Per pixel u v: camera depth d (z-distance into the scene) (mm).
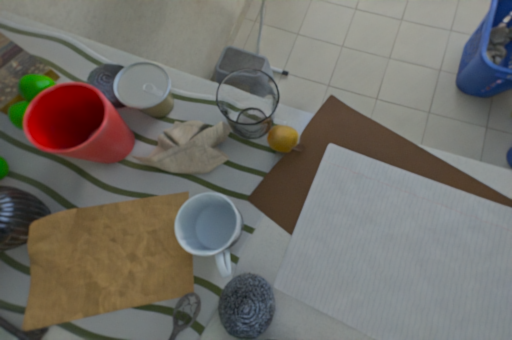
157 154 436
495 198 413
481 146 1416
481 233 397
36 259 383
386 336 360
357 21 1661
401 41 1614
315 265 385
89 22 711
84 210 407
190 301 372
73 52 494
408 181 420
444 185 418
